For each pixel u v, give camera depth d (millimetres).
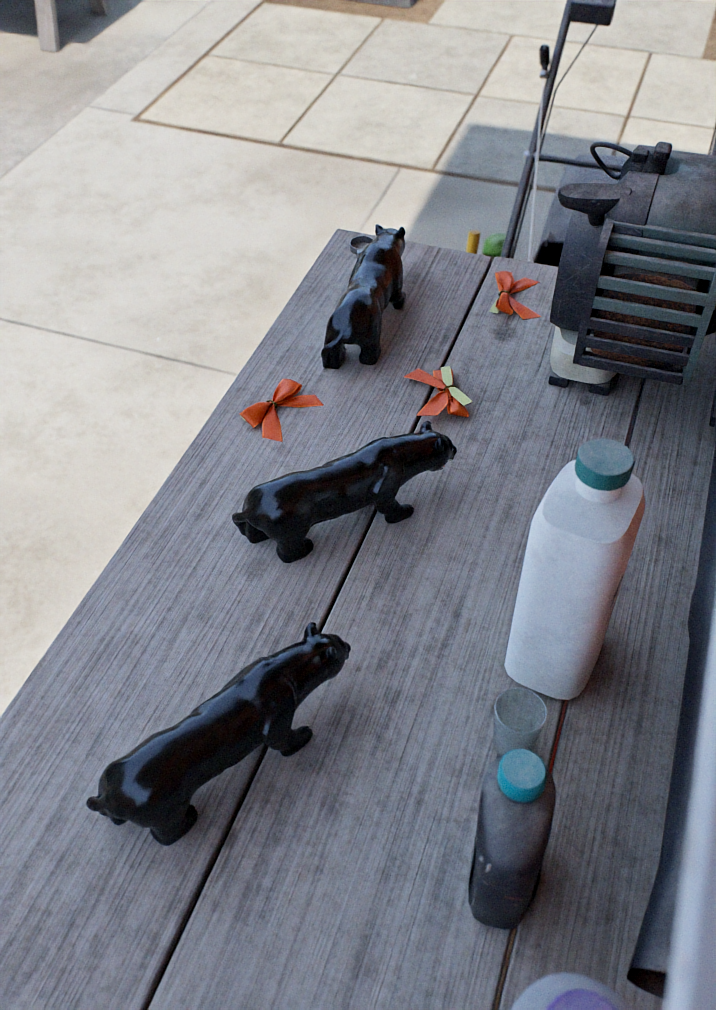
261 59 3757
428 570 923
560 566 707
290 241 2898
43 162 3228
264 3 4140
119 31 3961
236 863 732
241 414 1057
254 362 1143
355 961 685
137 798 696
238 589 910
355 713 818
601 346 977
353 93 3553
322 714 817
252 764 787
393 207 3024
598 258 917
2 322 2630
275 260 2830
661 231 921
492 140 3301
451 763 786
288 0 4173
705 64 3684
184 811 725
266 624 881
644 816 755
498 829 640
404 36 3893
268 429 1058
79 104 3516
